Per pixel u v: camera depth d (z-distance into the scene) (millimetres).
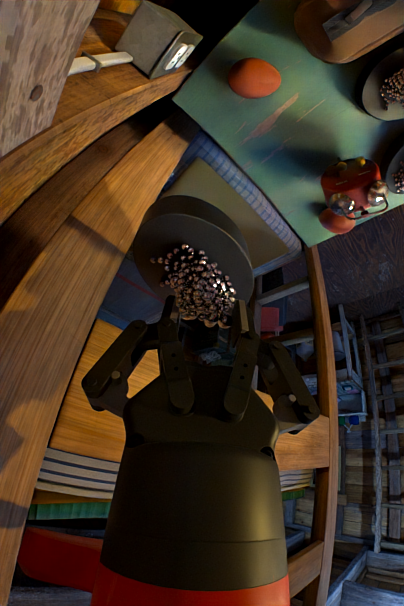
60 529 956
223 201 849
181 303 154
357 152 322
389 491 1256
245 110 312
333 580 916
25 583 551
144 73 171
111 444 203
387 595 559
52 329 200
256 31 208
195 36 161
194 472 65
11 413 153
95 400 110
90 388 105
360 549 1165
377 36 128
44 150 93
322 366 677
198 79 280
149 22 125
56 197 476
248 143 360
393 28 116
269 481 71
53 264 217
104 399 110
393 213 1145
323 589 346
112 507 67
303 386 128
